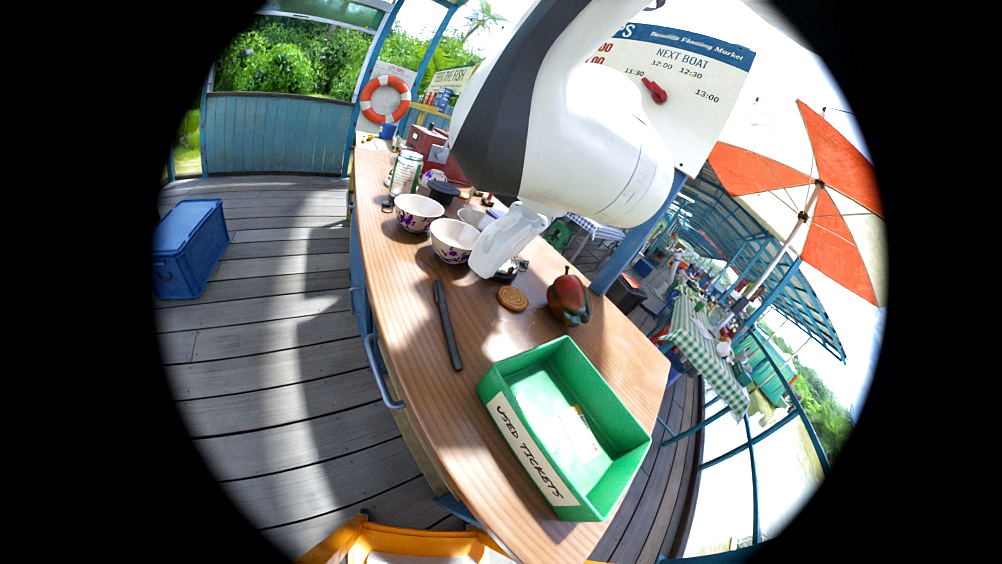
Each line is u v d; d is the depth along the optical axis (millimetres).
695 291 2566
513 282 398
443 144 626
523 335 300
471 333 260
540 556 80
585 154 104
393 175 399
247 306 566
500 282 379
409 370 183
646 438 169
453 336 233
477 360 232
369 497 408
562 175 113
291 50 1849
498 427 172
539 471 133
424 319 242
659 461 956
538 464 134
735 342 1902
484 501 113
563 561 77
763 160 853
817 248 788
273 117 974
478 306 305
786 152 591
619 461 167
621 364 342
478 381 211
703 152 302
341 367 727
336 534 124
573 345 247
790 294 3190
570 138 97
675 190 368
